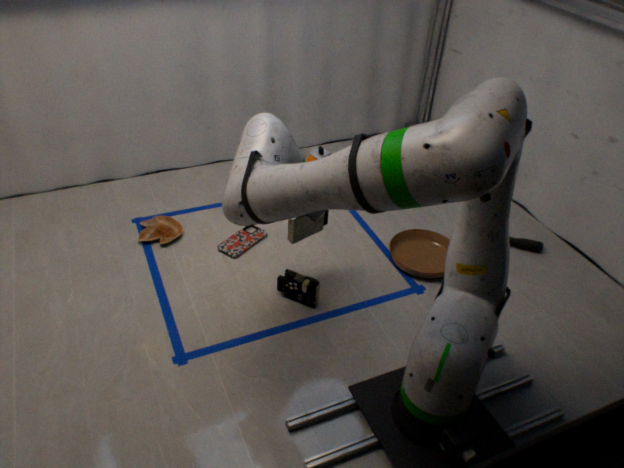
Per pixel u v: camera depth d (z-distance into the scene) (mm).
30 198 1695
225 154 1926
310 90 1911
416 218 1703
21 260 1461
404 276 1480
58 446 1040
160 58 1632
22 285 1385
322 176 861
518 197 1797
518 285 1472
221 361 1220
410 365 991
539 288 1466
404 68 2025
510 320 1364
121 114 1684
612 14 1299
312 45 1813
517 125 775
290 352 1250
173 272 1451
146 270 1452
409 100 2130
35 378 1161
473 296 1025
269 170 950
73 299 1354
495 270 1007
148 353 1229
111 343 1247
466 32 1849
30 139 1616
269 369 1209
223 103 1803
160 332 1281
